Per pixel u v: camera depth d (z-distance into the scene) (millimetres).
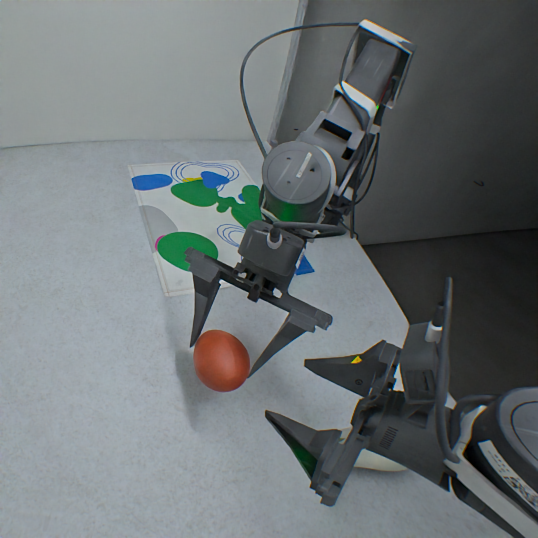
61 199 698
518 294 1746
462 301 1658
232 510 309
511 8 1004
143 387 428
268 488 330
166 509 308
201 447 373
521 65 1180
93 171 784
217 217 696
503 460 130
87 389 417
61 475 325
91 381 426
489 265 1957
